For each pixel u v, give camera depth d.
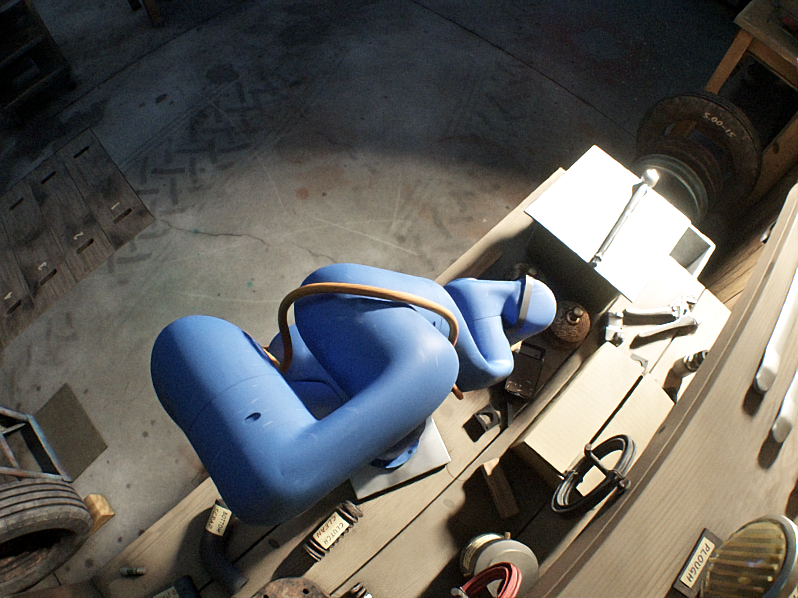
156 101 2.465
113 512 1.520
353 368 0.315
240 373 0.293
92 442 1.635
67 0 3.197
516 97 2.419
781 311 0.461
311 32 2.700
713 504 0.378
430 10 2.801
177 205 2.125
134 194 2.166
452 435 0.845
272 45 2.651
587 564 0.364
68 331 1.848
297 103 2.404
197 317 0.330
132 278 1.958
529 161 2.215
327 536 0.730
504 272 0.989
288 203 2.114
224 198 2.135
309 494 0.271
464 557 0.701
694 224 1.708
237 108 2.403
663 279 0.979
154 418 1.691
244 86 2.483
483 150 2.244
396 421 0.295
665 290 0.967
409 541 0.763
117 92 2.529
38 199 2.183
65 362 1.785
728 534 0.363
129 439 1.652
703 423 0.414
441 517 0.781
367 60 2.558
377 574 0.738
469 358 0.468
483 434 0.845
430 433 0.832
